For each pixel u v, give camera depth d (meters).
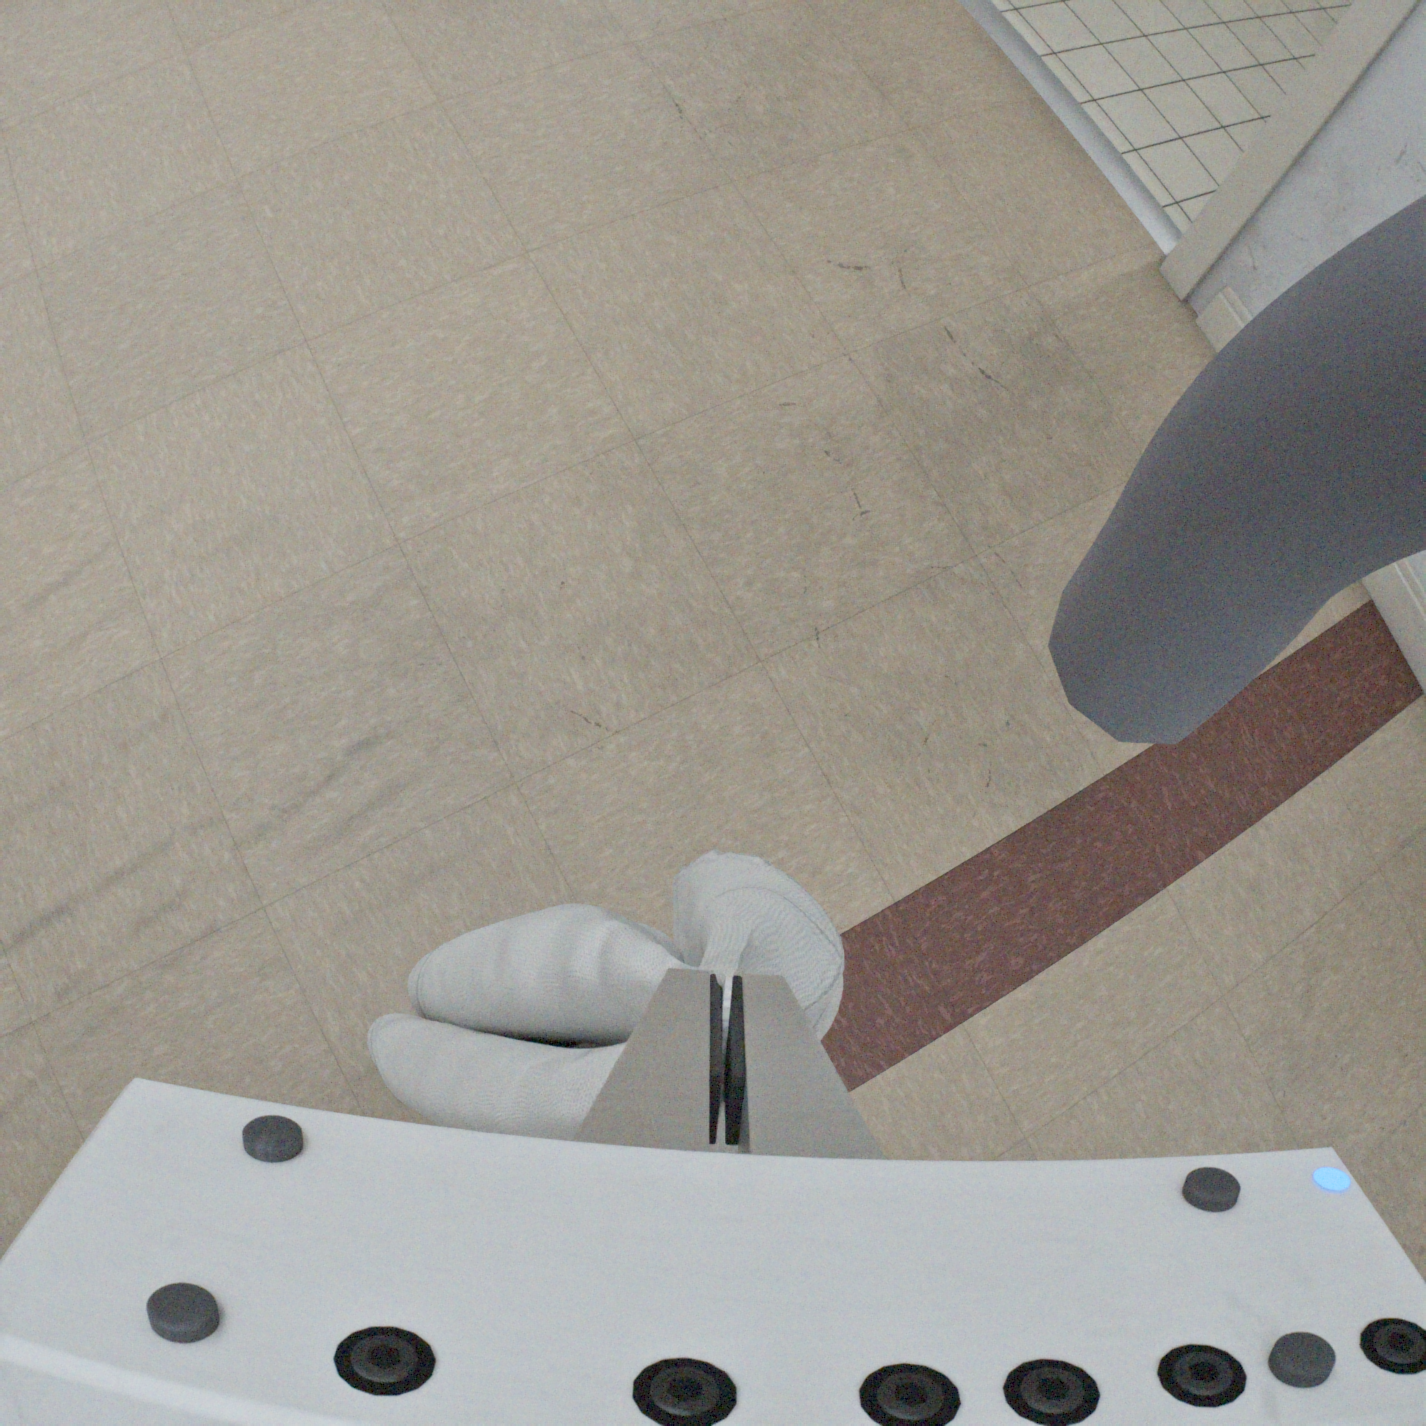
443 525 1.412
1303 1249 0.101
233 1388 0.077
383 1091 1.218
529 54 1.648
